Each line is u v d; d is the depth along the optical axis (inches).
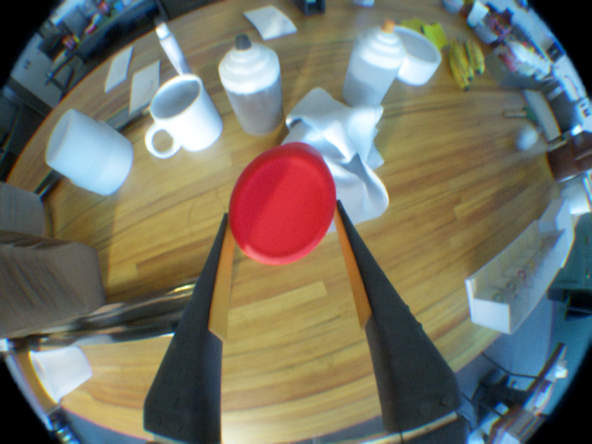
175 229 11.90
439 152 12.43
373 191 11.56
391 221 11.85
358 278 3.47
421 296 11.24
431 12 15.44
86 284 9.48
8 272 3.13
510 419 16.65
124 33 40.88
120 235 11.89
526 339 46.45
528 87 13.94
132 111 13.13
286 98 12.96
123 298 11.33
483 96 13.34
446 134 12.63
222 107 12.94
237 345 11.01
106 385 10.19
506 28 9.84
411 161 12.33
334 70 13.31
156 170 12.42
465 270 11.37
